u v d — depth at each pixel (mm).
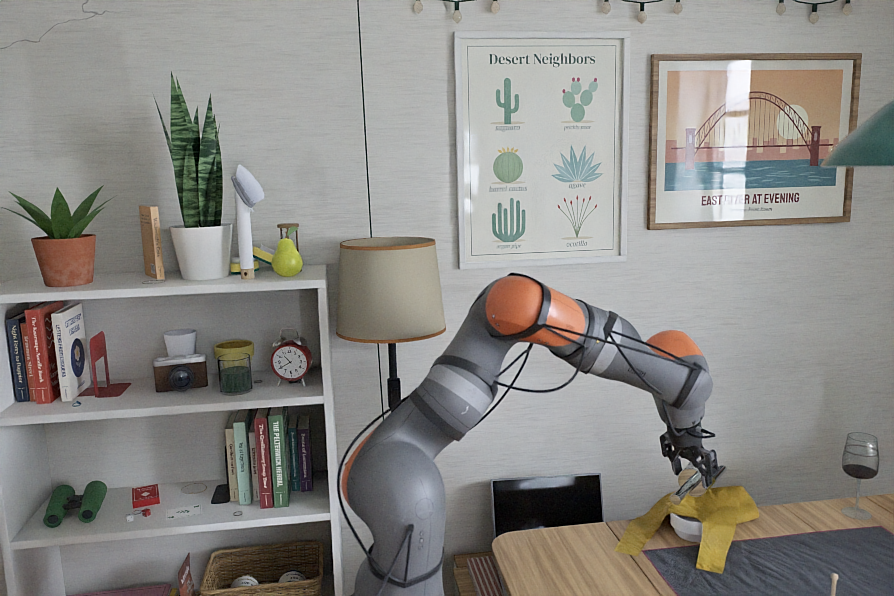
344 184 2014
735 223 2183
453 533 2241
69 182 1908
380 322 1766
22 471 1847
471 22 1991
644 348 1492
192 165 1753
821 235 2255
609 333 1471
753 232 2220
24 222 1909
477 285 2119
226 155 1955
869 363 2357
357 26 1949
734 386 2299
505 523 2133
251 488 1937
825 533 1719
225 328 2017
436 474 1349
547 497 2152
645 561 1621
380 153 2014
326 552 2173
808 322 2299
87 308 1954
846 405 2371
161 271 1830
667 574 1566
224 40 1906
